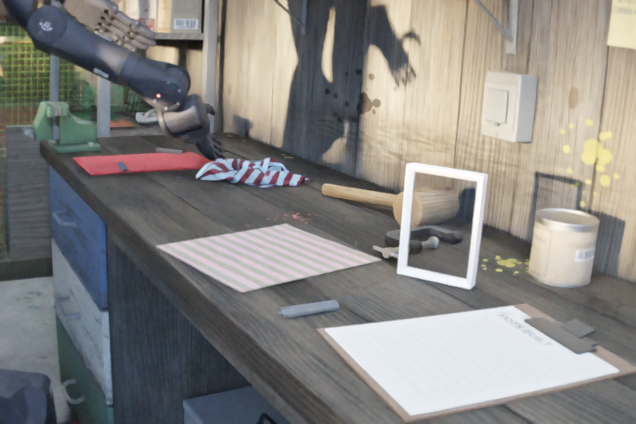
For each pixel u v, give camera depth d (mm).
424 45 1567
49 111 1898
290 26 2080
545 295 1050
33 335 2830
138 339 1657
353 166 1853
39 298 3216
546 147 1289
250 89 2338
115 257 1582
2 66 4809
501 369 793
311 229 1329
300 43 2038
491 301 1017
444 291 1051
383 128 1727
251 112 2344
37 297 3225
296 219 1391
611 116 1155
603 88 1166
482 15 1402
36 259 3443
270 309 950
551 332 889
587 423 686
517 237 1373
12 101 4217
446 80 1515
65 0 1152
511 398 729
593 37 1168
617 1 1112
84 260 1746
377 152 1757
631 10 1090
